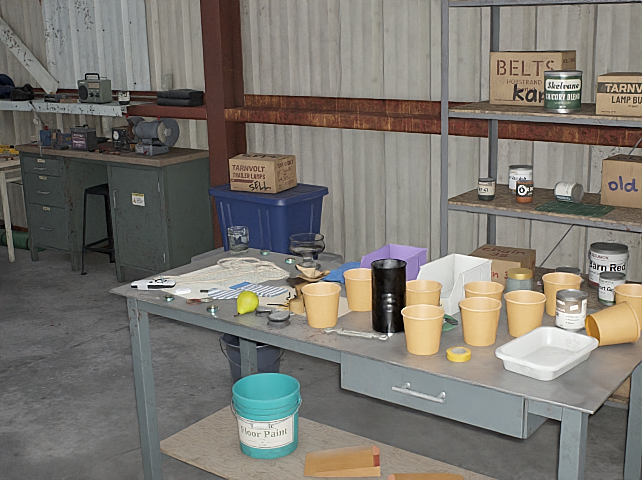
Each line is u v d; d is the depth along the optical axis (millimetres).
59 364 4464
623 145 3853
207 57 5306
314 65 5063
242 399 2948
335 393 4023
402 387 2231
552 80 3508
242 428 3001
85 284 5856
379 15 4755
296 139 5299
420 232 4878
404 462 2943
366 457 2903
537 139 4102
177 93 5563
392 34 4697
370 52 4807
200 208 5675
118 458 3466
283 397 2941
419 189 4813
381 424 3698
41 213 6277
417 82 4664
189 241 5633
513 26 4254
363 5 4769
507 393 2072
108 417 3838
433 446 3491
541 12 4149
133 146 5788
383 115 4682
